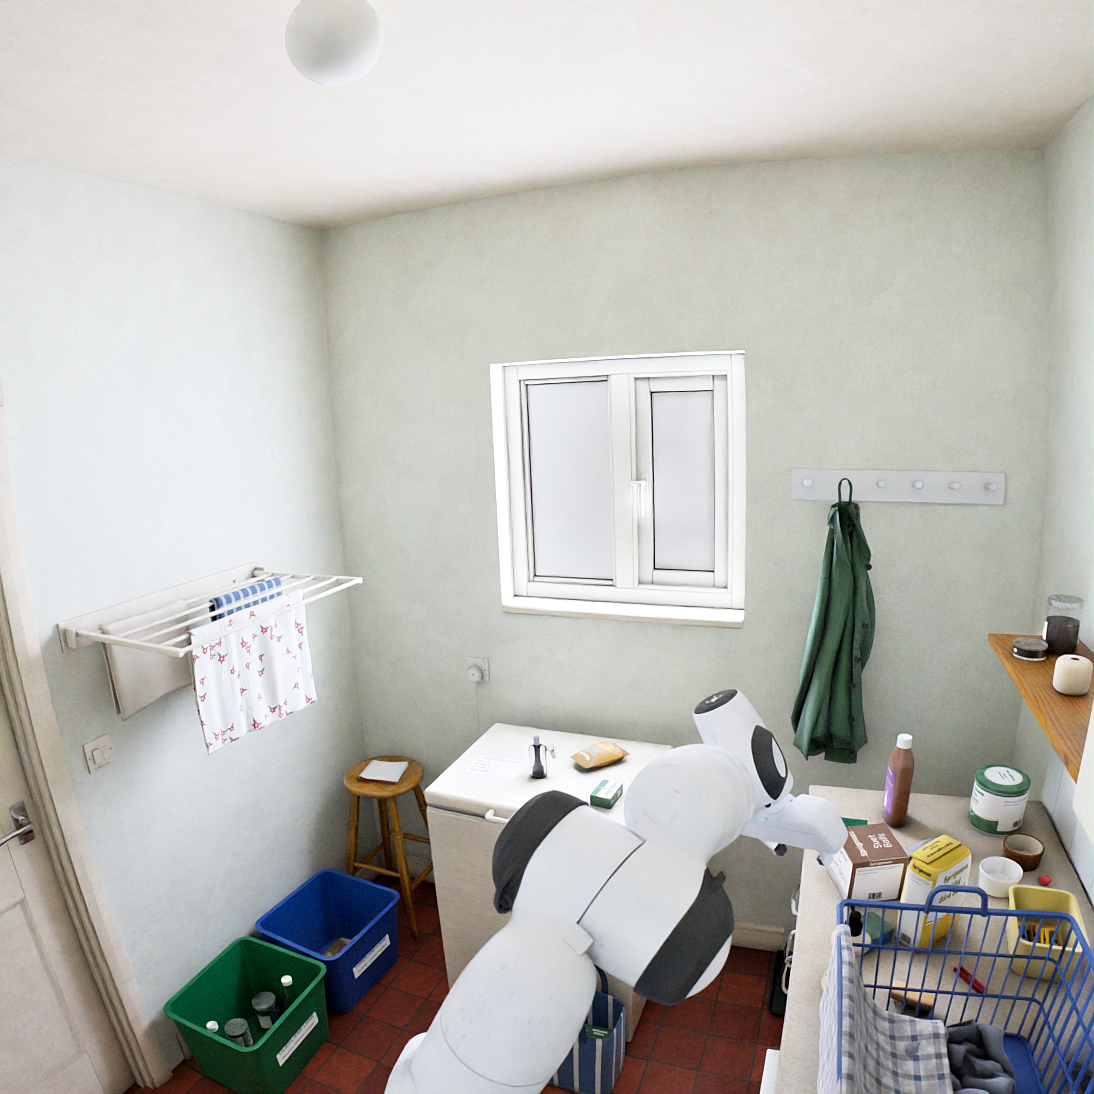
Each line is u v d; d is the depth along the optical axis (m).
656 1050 1.895
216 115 1.333
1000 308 1.678
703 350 2.015
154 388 1.806
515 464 2.419
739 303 1.948
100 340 1.627
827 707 1.895
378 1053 1.911
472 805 1.918
